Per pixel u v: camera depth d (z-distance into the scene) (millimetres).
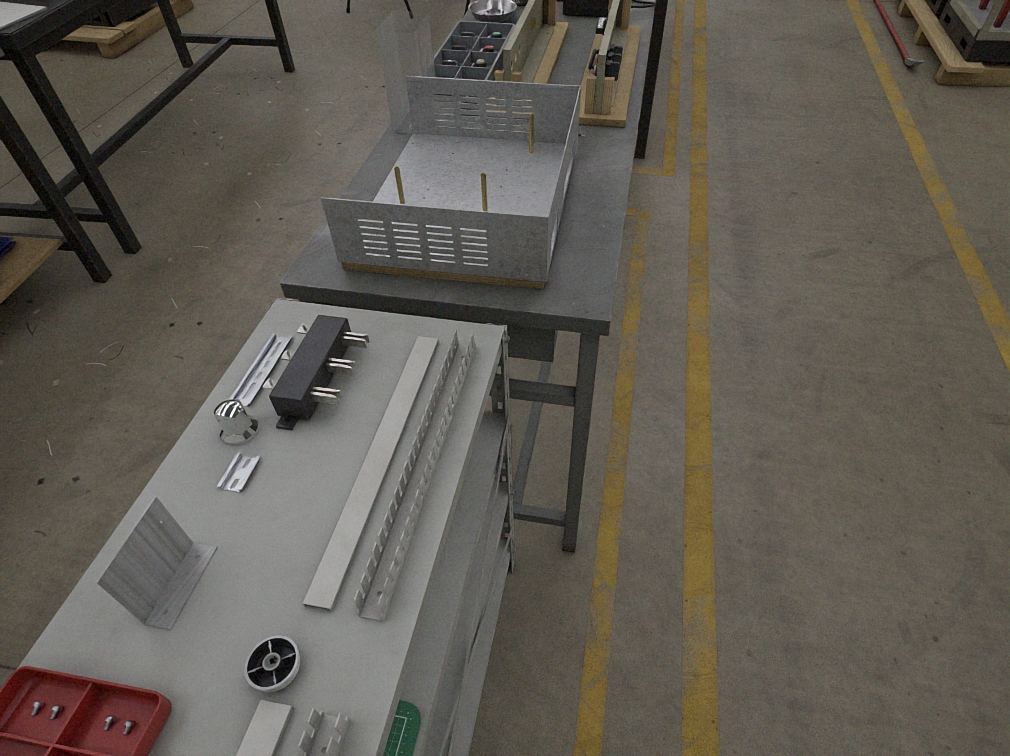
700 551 1706
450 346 1035
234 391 966
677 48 4032
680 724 1427
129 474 1913
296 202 2913
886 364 2157
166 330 2342
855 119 3339
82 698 659
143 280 2543
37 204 2595
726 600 1615
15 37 2011
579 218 1276
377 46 4154
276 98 3653
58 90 3751
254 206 2896
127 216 2855
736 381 2118
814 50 3954
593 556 1702
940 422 1987
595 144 1479
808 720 1429
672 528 1754
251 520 824
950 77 3547
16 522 1811
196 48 4166
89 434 2019
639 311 2364
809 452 1918
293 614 739
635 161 3106
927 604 1602
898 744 1397
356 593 714
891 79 3646
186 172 3108
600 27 1717
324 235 1253
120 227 2569
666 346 2237
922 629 1561
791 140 3208
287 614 739
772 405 2045
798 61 3851
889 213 2757
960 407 2025
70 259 2644
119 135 2985
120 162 3180
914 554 1692
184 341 2300
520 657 1529
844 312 2337
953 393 2065
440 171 1372
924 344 2217
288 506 837
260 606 746
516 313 1097
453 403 933
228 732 658
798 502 1803
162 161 3183
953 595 1617
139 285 2522
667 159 3111
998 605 1599
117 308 2430
